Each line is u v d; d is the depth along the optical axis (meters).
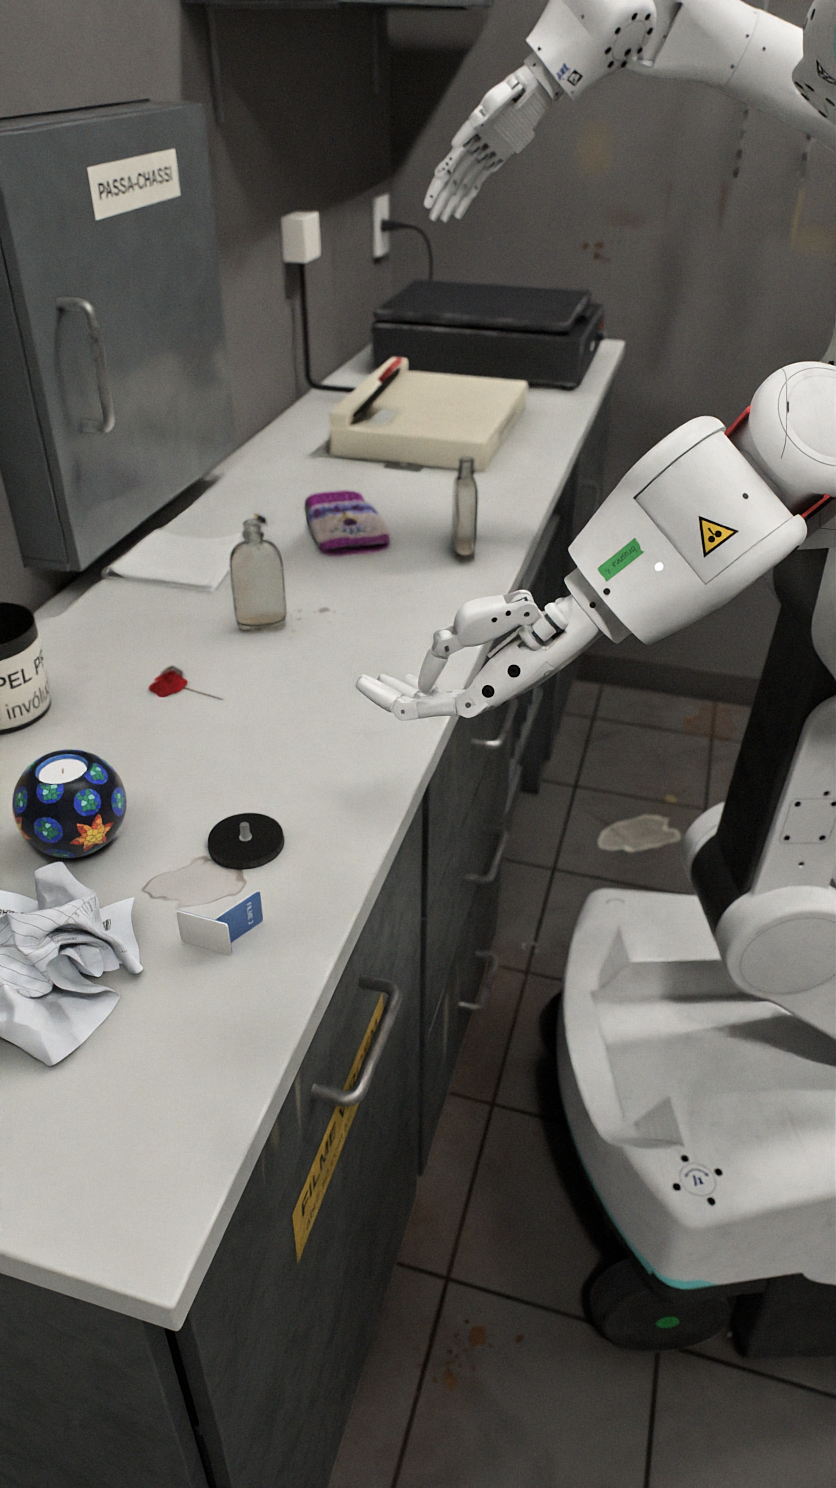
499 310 1.960
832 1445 1.297
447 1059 1.533
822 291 2.106
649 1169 1.201
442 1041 1.453
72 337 1.103
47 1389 0.718
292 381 1.889
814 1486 1.261
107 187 1.118
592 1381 1.356
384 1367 1.370
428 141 2.161
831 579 0.906
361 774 0.963
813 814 1.077
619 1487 1.259
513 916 2.055
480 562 1.338
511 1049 1.790
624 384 2.322
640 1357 1.380
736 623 2.569
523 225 2.199
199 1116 0.664
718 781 2.419
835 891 1.153
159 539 1.373
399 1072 1.171
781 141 1.985
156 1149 0.644
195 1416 0.941
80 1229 0.602
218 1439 0.738
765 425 0.586
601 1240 1.511
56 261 1.056
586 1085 1.354
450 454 1.599
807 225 2.049
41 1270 0.588
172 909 0.817
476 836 1.438
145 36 1.269
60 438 1.112
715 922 1.191
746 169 2.026
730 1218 1.160
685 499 0.585
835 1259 1.236
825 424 0.588
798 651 1.017
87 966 0.747
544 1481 1.264
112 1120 0.661
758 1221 1.173
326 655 1.143
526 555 1.367
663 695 2.725
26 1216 0.609
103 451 1.196
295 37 1.667
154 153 1.195
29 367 1.061
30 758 0.984
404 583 1.289
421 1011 1.274
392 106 2.144
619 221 2.142
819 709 1.004
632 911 1.540
